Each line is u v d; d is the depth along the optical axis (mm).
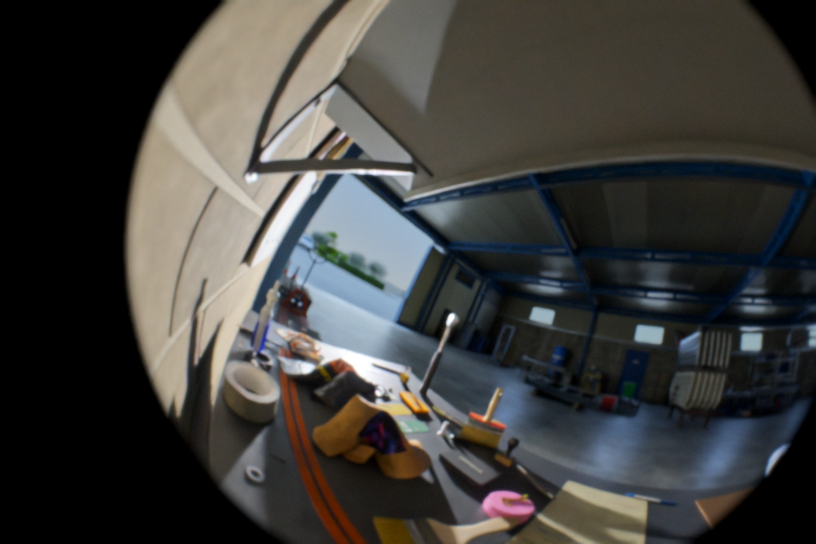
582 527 111
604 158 189
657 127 147
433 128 266
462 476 248
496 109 210
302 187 559
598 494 209
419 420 435
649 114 141
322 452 160
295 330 1643
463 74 180
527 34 123
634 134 167
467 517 141
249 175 150
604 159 189
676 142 145
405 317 9174
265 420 129
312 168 221
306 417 214
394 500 136
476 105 213
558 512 163
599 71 130
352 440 201
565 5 87
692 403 2720
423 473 229
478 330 11158
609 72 126
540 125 210
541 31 116
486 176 294
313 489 79
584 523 121
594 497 199
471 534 98
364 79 206
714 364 2795
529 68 154
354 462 180
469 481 237
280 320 1898
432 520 113
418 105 234
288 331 472
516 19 112
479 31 131
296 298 2690
